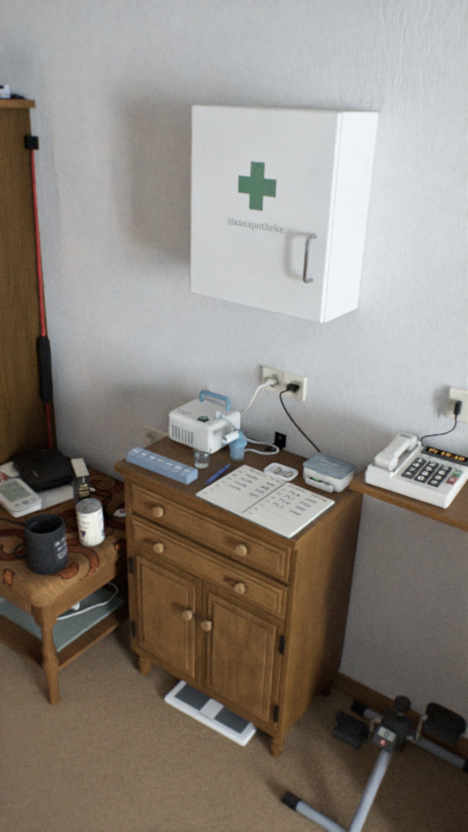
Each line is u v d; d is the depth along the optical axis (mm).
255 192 1624
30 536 1940
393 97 1548
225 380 2122
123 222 2157
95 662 2335
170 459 1973
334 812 1871
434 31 1453
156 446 2041
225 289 1771
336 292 1656
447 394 1707
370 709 2163
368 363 1810
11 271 2352
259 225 1648
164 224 2062
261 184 1608
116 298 2286
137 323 2266
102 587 2481
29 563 1997
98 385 2487
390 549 1964
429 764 2016
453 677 1980
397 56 1514
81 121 2122
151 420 2381
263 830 1818
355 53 1566
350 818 1857
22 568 2014
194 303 2094
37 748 2022
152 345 2259
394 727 1802
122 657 2360
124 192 2114
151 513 1952
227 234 1711
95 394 2514
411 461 1659
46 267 2444
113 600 2400
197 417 2008
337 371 1874
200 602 1960
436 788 1946
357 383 1849
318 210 1544
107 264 2259
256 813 1862
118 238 2192
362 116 1522
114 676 2282
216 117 1620
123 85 1982
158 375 2288
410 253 1645
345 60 1584
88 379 2510
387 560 1983
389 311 1726
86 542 2116
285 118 1518
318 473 1851
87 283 2345
